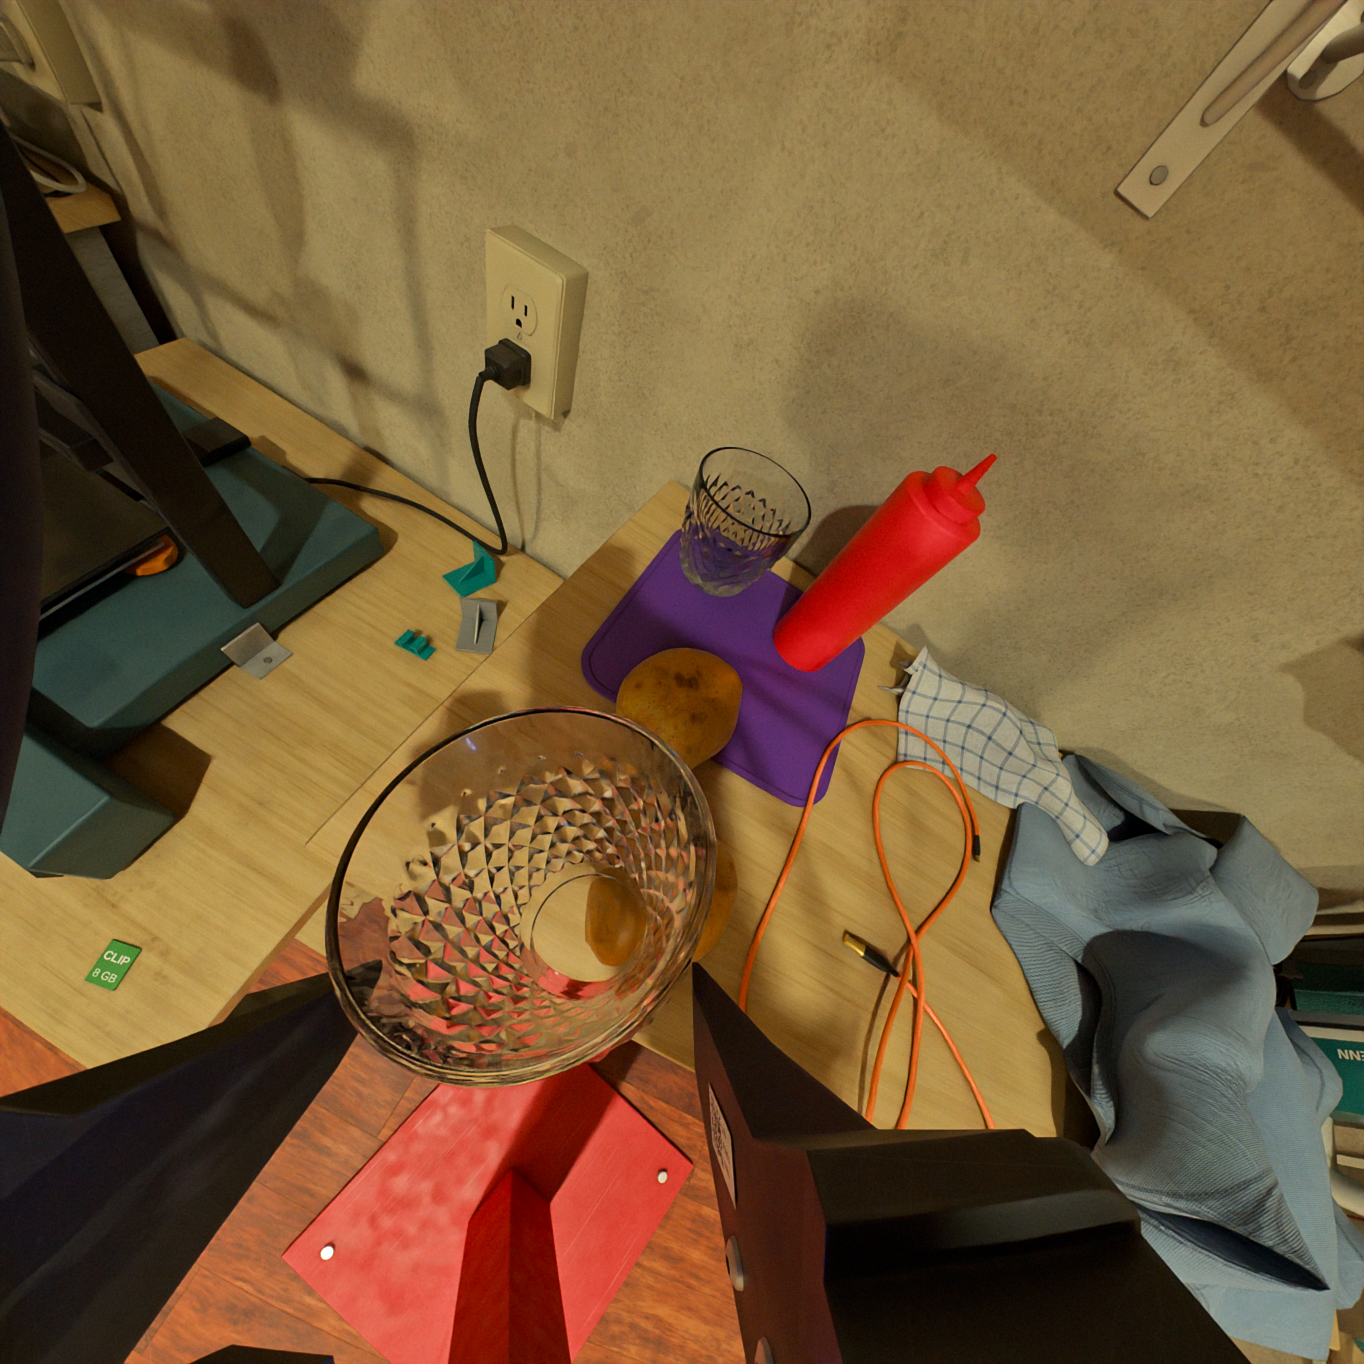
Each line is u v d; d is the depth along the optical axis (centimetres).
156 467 27.5
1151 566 31.1
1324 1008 47.9
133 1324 5.1
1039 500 31.4
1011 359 26.4
